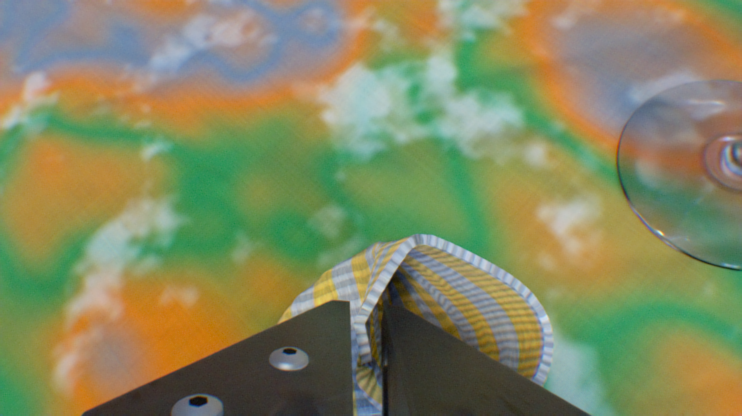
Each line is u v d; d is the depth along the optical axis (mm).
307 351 77
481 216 184
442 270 115
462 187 189
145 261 197
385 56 217
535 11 214
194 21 241
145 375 180
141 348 184
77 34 250
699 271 166
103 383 181
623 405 154
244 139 212
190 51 234
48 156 224
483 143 194
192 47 235
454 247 100
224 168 208
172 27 242
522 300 103
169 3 248
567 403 69
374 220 189
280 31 231
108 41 245
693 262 167
